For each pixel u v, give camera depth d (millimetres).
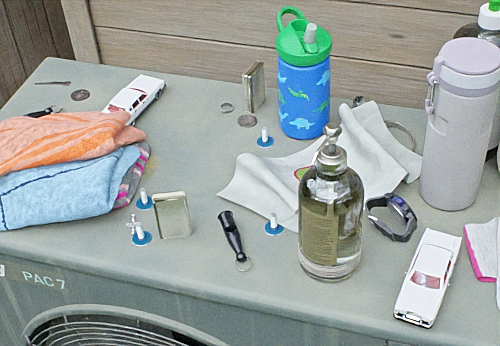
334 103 1142
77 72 1242
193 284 907
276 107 1143
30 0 1665
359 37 1363
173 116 1141
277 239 948
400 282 887
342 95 1464
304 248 870
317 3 1341
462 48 847
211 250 941
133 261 935
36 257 966
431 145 913
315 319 871
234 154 1070
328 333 893
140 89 1155
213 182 1031
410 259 912
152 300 962
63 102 1184
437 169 924
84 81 1222
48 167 979
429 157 927
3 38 1634
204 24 1449
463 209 967
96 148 970
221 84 1194
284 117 1068
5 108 1182
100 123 997
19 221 971
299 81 1008
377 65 1392
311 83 1010
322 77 1013
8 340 1173
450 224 949
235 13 1409
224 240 952
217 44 1472
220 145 1086
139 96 1128
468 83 824
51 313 1054
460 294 869
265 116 1128
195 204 1002
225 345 978
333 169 790
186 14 1446
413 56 1355
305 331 905
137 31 1515
